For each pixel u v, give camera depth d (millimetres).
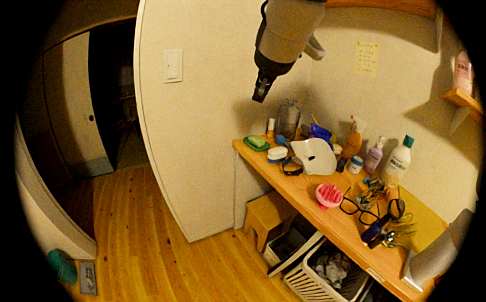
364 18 345
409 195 319
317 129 572
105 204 888
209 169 679
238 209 910
